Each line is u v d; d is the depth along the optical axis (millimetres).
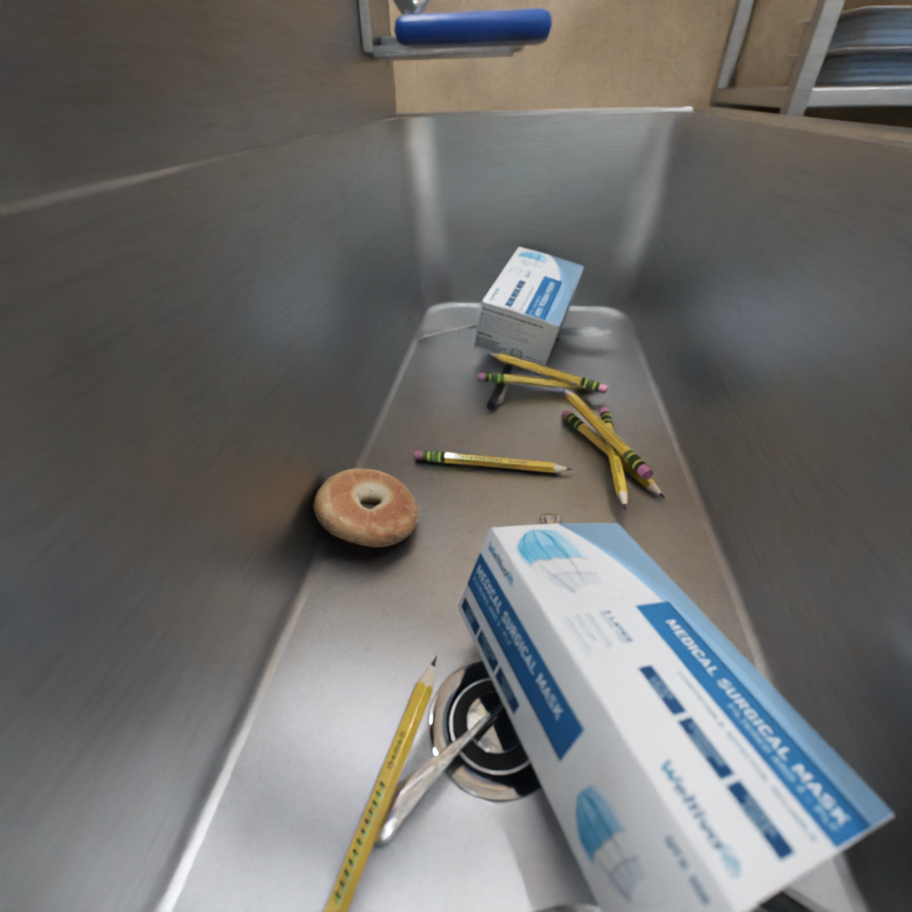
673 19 883
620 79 946
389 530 372
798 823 170
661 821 166
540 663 231
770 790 178
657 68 929
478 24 252
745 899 145
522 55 942
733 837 160
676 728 191
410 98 1009
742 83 927
